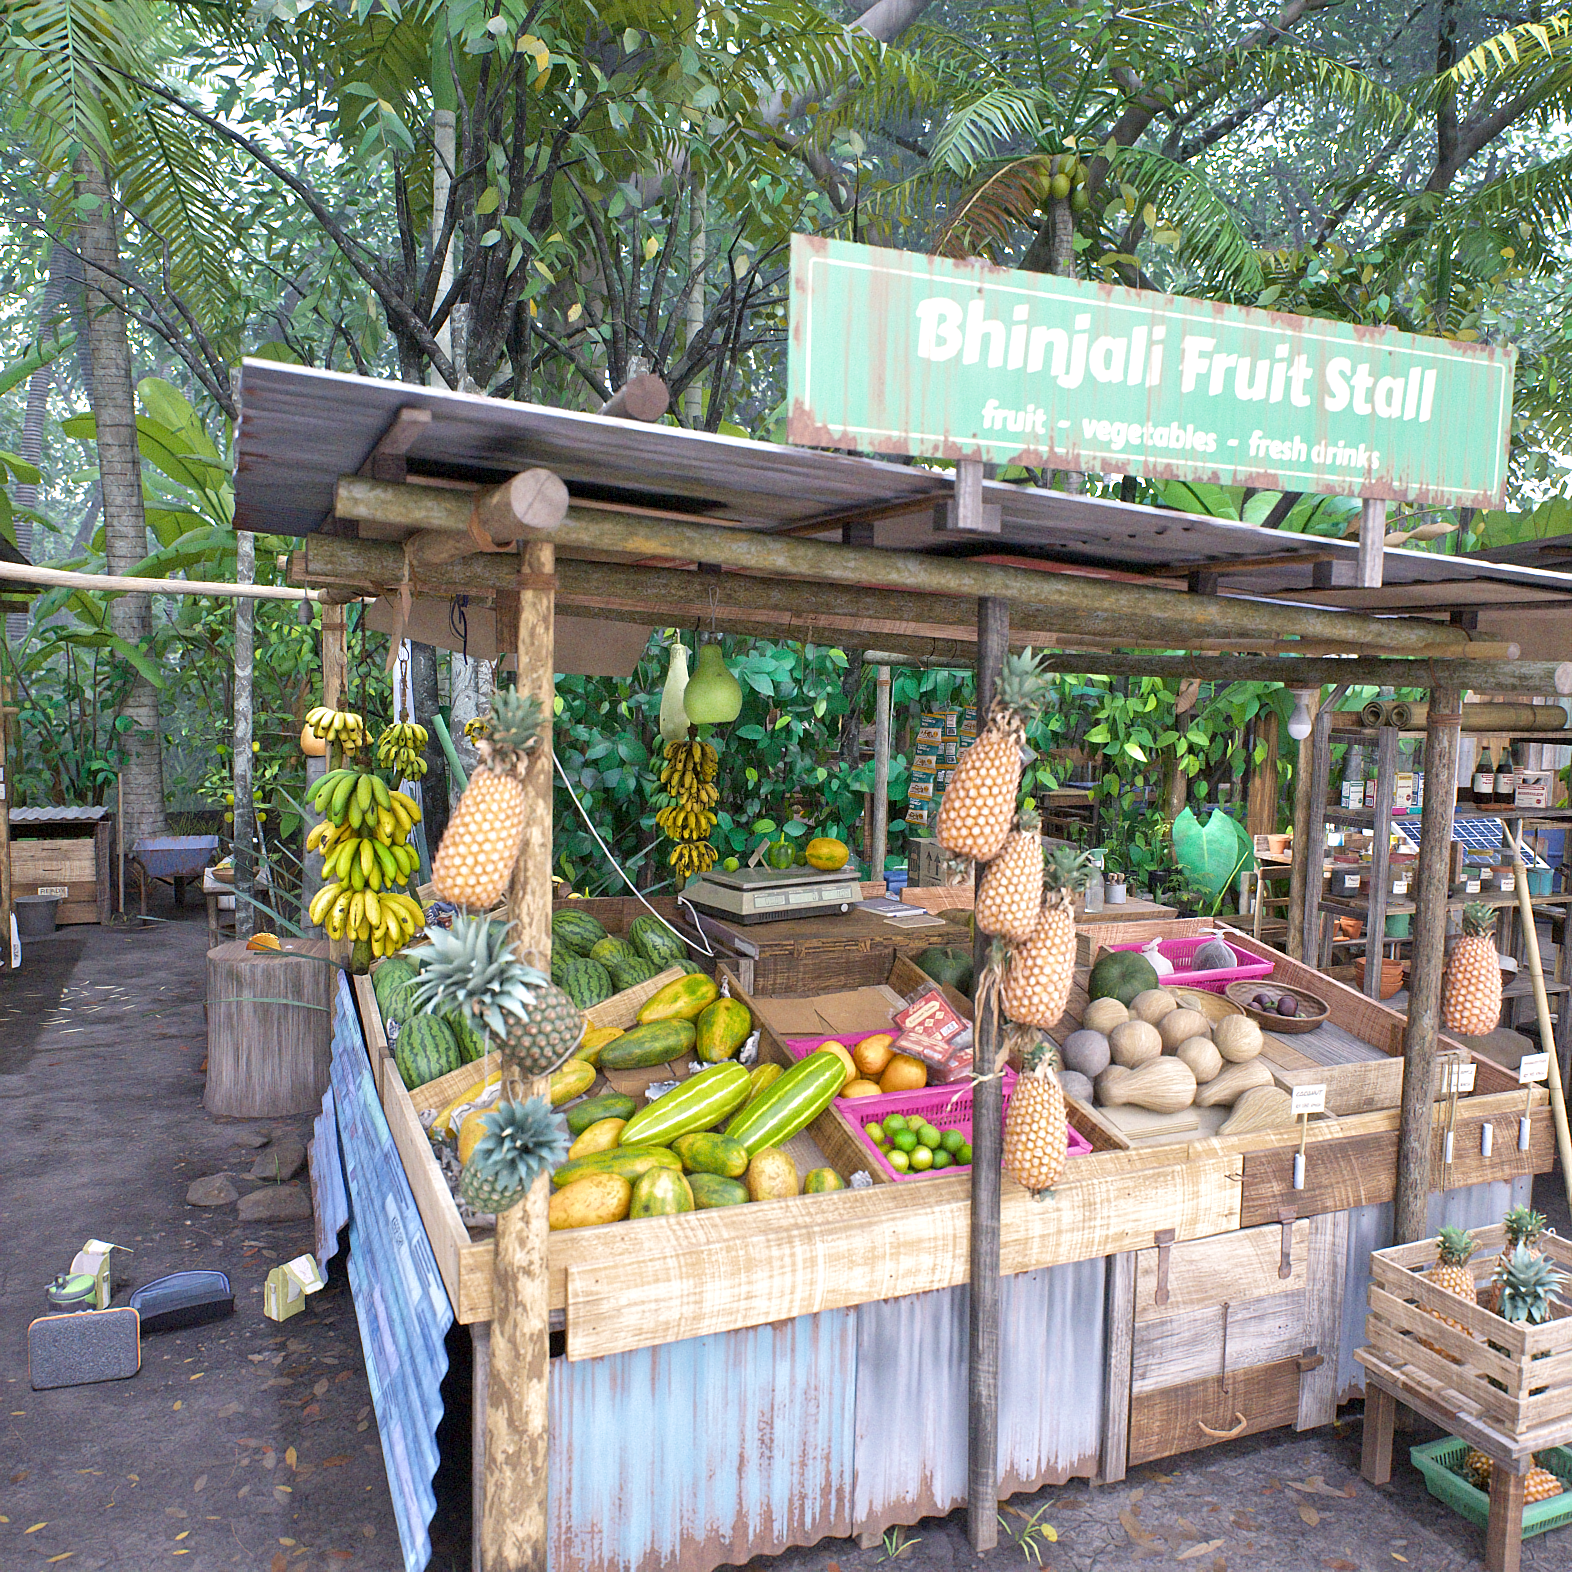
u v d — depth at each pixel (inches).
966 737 185.00
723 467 84.45
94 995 278.82
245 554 230.92
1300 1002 163.05
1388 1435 119.29
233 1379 132.48
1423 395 95.19
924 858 179.39
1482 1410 109.76
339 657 193.53
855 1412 106.66
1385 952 351.39
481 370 227.50
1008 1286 110.97
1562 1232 175.11
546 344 321.78
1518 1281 109.65
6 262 990.43
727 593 125.27
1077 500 85.87
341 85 309.14
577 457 84.01
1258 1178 119.53
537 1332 92.12
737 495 94.64
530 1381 92.00
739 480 88.28
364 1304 134.62
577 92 200.23
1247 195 793.37
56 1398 128.30
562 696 242.20
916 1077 120.55
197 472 541.15
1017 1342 112.47
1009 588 100.37
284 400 74.06
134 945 327.08
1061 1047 139.91
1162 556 109.44
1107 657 166.64
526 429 76.55
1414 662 123.73
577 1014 87.41
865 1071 121.97
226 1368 134.49
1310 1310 123.83
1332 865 296.06
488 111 220.08
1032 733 284.84
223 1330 142.01
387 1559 106.58
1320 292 573.01
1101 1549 109.69
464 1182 86.94
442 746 234.96
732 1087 114.28
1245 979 167.81
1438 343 95.29
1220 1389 119.98
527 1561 92.95
